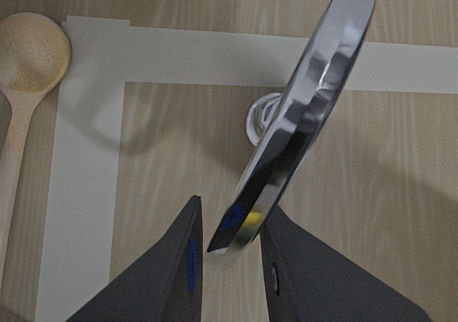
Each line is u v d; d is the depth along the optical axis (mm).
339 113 257
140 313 67
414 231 257
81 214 216
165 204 226
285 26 257
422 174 264
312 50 76
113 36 232
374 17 272
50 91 221
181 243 91
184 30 242
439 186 265
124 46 233
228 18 249
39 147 216
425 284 254
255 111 234
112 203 220
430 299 253
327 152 251
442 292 255
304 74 76
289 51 255
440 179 266
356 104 260
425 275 254
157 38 238
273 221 102
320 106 77
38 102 214
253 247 234
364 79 263
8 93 209
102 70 228
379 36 270
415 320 64
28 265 208
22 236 209
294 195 243
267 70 250
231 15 250
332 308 67
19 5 224
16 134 207
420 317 65
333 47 77
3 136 213
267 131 80
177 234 95
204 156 235
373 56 267
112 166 223
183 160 232
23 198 211
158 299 71
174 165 230
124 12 236
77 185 218
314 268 80
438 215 262
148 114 231
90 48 229
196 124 236
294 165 82
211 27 246
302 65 76
